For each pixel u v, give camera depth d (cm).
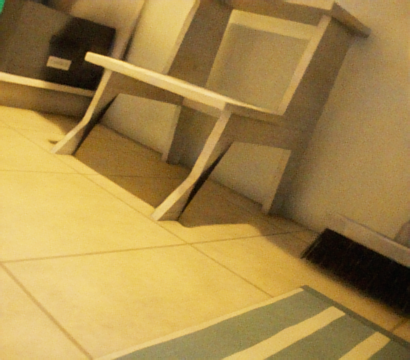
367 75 98.1
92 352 40.0
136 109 142.5
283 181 102.7
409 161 92.1
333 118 102.7
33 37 125.8
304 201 106.4
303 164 107.0
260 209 108.4
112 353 40.1
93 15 153.6
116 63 90.5
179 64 111.3
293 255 83.5
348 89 100.7
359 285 78.7
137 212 79.8
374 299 74.3
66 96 143.8
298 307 61.5
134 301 51.0
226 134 80.7
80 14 158.3
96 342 41.6
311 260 83.9
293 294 65.3
